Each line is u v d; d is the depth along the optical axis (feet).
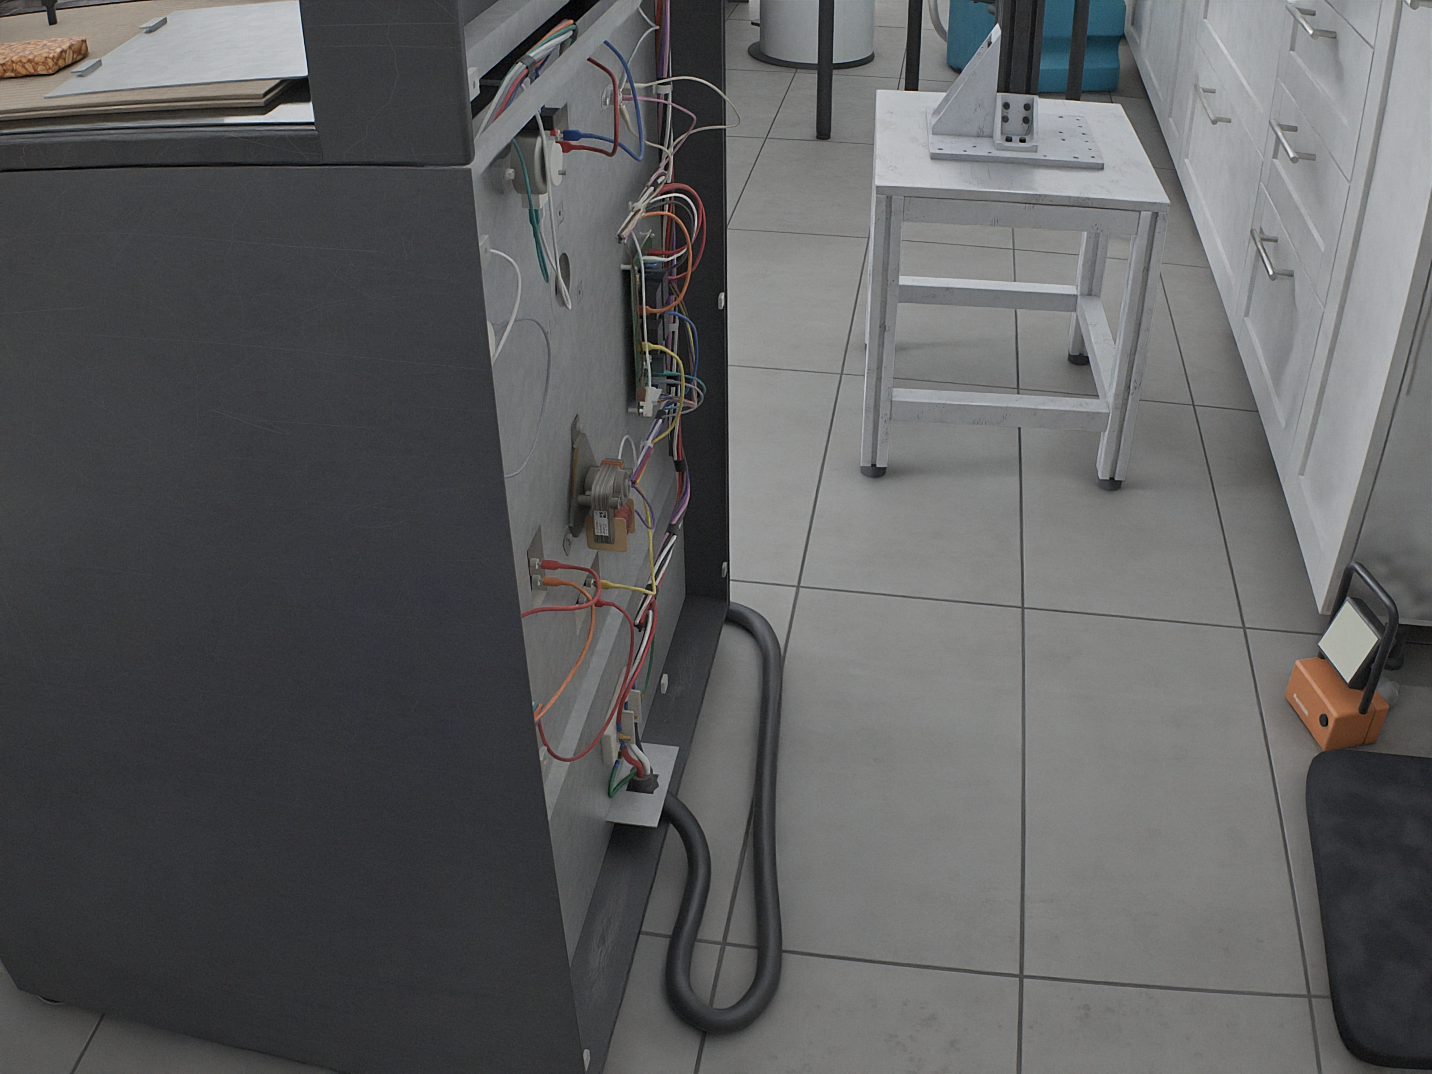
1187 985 4.287
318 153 2.176
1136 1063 4.048
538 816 3.045
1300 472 5.860
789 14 12.463
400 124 2.129
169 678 2.998
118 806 3.331
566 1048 3.604
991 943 4.466
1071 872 4.713
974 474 6.830
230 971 3.698
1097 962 4.384
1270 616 5.878
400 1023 3.683
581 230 3.773
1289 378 6.228
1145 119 11.641
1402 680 5.504
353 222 2.247
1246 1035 4.108
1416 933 4.269
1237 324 7.319
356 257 2.286
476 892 3.252
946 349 7.933
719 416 5.255
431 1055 3.758
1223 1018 4.169
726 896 4.653
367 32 2.042
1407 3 4.110
